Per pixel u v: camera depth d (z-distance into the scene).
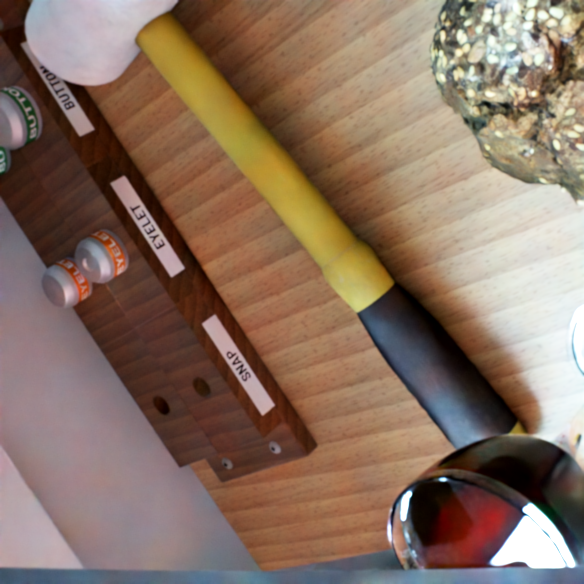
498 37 0.337
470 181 0.420
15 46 0.525
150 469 0.721
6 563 0.587
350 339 0.509
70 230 0.564
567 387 0.438
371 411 0.525
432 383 0.450
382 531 0.566
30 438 0.673
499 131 0.358
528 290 0.428
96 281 0.538
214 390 0.549
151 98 0.517
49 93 0.529
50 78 0.532
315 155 0.467
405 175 0.440
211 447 0.577
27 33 0.470
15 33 0.528
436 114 0.415
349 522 0.581
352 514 0.575
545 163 0.365
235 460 0.601
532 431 0.463
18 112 0.521
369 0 0.409
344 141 0.452
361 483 0.557
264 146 0.447
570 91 0.328
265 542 0.645
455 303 0.456
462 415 0.450
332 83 0.441
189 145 0.516
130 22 0.438
